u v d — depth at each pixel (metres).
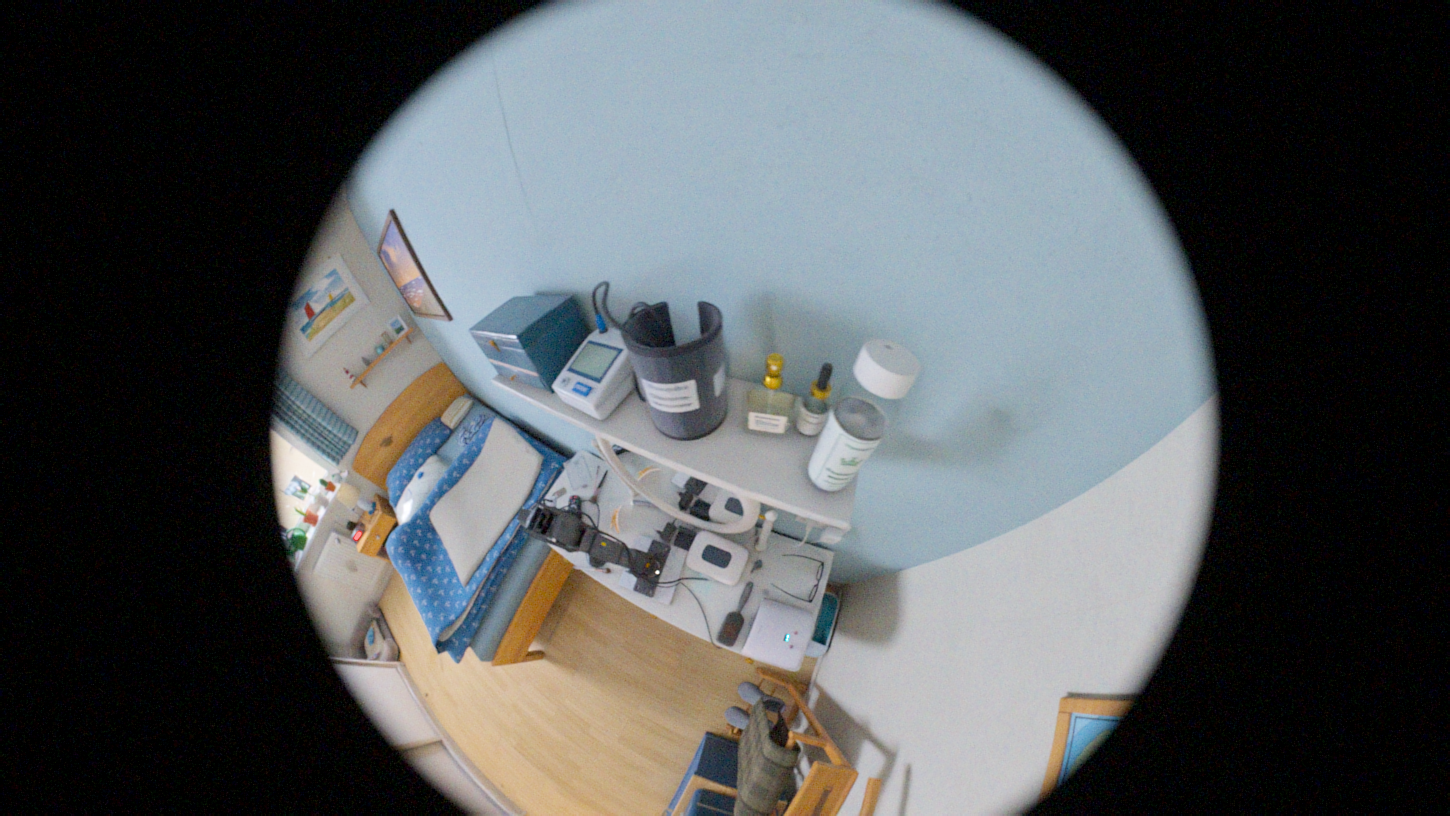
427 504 0.876
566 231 0.262
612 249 0.272
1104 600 0.129
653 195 0.205
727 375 0.387
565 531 0.468
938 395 0.269
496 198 0.225
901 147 0.111
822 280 0.229
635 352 0.211
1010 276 0.141
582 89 0.108
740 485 0.278
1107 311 0.097
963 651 0.362
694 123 0.139
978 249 0.142
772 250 0.223
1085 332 0.124
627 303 0.340
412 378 1.152
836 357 0.293
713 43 0.075
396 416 1.052
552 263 0.315
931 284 0.186
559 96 0.110
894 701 0.458
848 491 0.273
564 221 0.250
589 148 0.166
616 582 0.744
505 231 0.278
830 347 0.286
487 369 0.901
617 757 0.696
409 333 0.984
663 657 1.115
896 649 0.601
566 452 1.372
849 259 0.203
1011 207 0.102
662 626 1.225
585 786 0.525
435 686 0.602
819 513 0.259
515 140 0.149
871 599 0.941
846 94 0.093
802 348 0.302
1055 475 0.250
